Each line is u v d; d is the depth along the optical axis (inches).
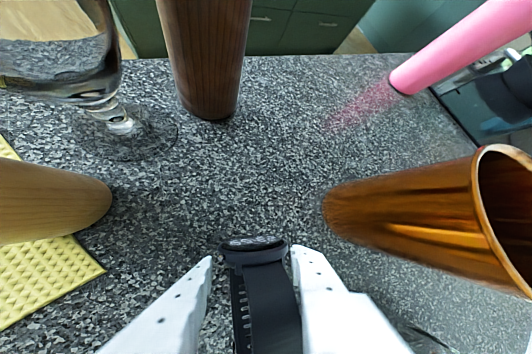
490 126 13.95
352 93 9.56
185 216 4.92
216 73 4.03
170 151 5.37
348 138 8.26
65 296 3.69
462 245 2.34
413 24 72.53
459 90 14.27
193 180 5.31
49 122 4.59
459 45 8.19
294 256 3.20
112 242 4.22
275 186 6.16
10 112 4.39
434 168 3.11
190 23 2.93
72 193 3.11
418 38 73.48
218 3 2.67
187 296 2.12
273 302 2.35
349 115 8.85
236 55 3.81
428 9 67.28
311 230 6.07
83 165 4.53
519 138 13.83
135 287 4.10
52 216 2.80
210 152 5.78
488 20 7.24
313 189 6.65
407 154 9.40
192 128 5.84
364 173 7.85
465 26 7.84
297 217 6.05
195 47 3.36
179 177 5.21
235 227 5.27
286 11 43.62
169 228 4.70
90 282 3.88
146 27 35.34
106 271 3.99
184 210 4.96
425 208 2.75
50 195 2.68
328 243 6.12
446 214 2.48
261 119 6.92
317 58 9.54
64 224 3.18
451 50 8.47
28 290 3.51
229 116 6.48
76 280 3.77
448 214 2.46
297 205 6.21
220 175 5.64
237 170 5.89
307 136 7.44
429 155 10.09
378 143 8.88
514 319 7.98
